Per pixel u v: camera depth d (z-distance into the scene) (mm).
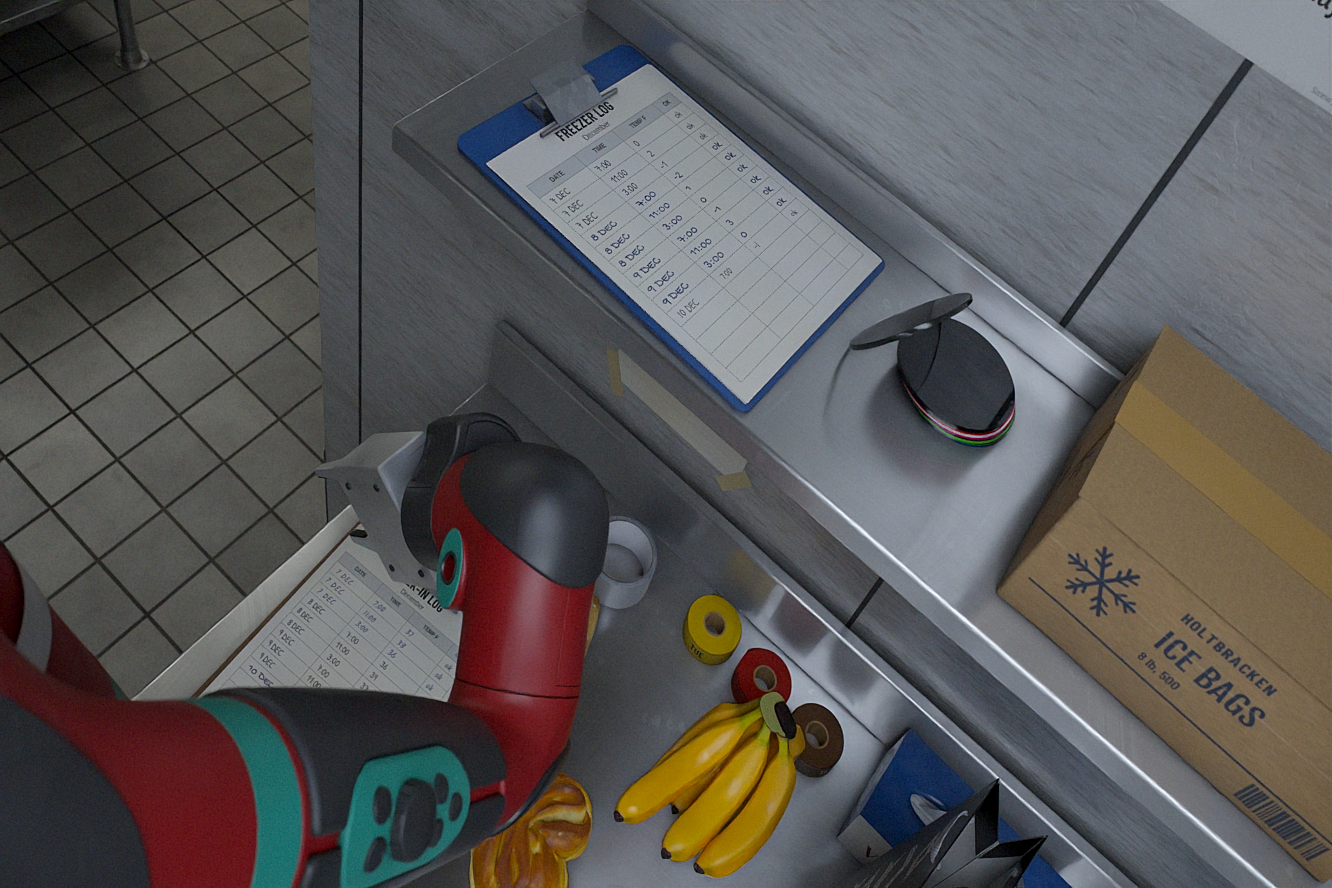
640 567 1271
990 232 828
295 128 2784
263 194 2621
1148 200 736
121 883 289
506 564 617
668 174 841
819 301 805
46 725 284
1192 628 607
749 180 865
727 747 1064
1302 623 604
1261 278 715
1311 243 684
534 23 1022
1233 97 669
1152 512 621
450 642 1144
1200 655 612
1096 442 675
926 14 769
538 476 623
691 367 735
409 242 1361
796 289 805
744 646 1249
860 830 1103
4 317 2221
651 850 1082
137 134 2618
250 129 2736
